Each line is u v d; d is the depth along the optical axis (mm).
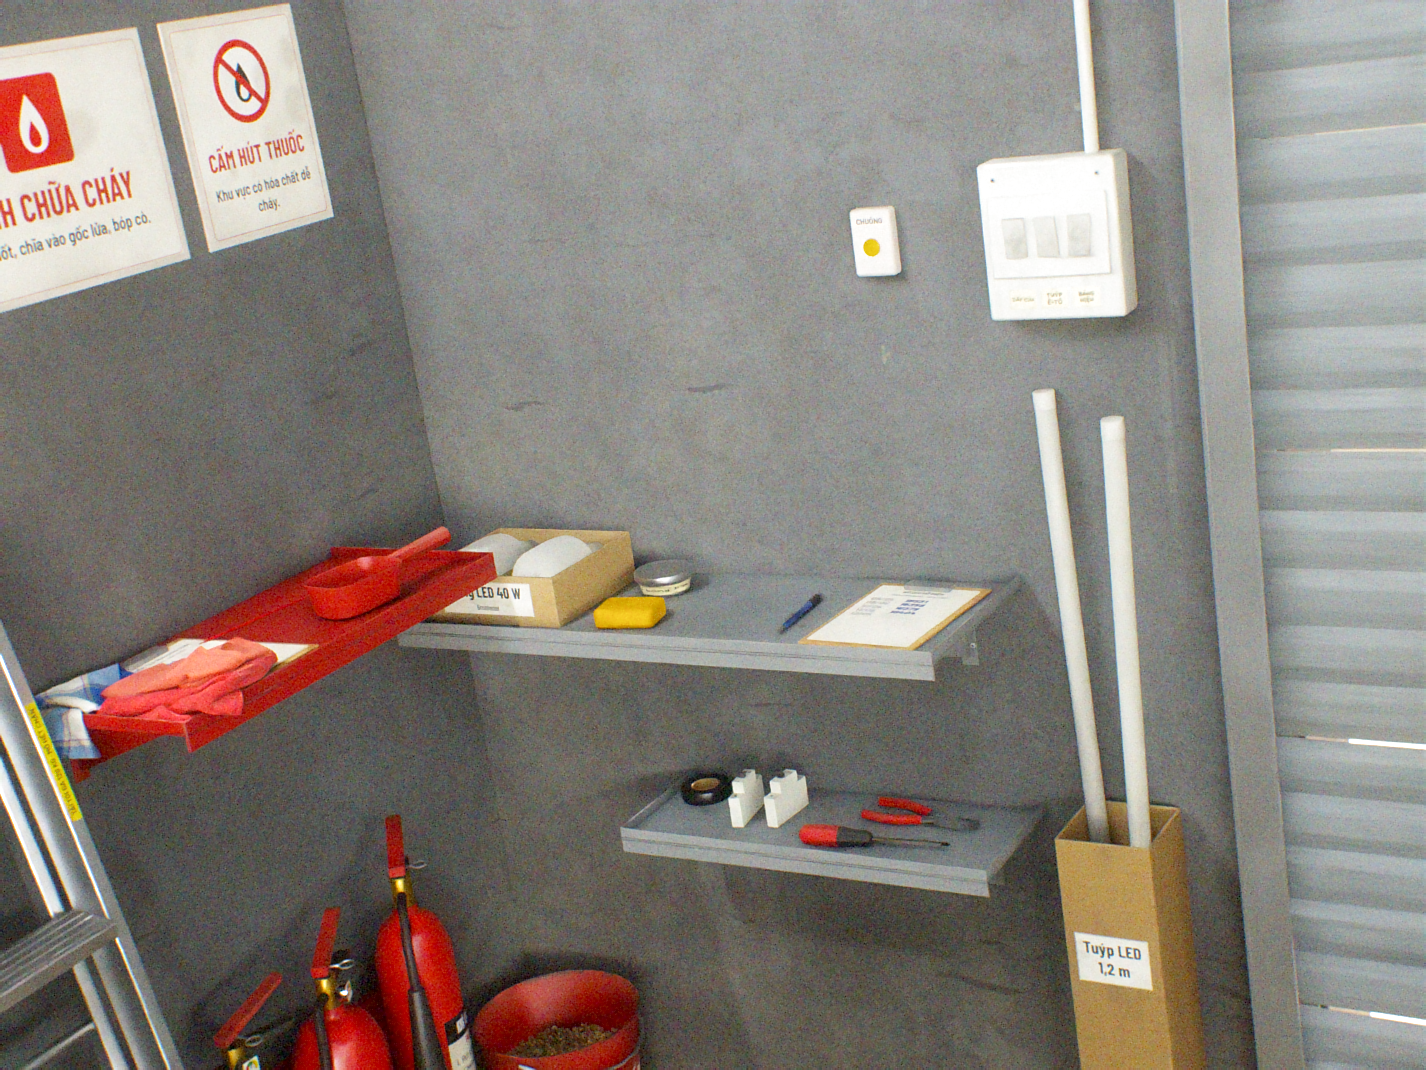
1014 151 2698
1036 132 2676
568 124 3016
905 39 2723
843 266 2871
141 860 2853
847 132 2804
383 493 3251
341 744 3185
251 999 2852
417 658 3333
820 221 2866
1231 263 2509
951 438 2873
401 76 3134
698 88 2894
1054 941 3057
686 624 2928
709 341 3016
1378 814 2676
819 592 2979
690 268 2992
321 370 3124
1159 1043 2846
